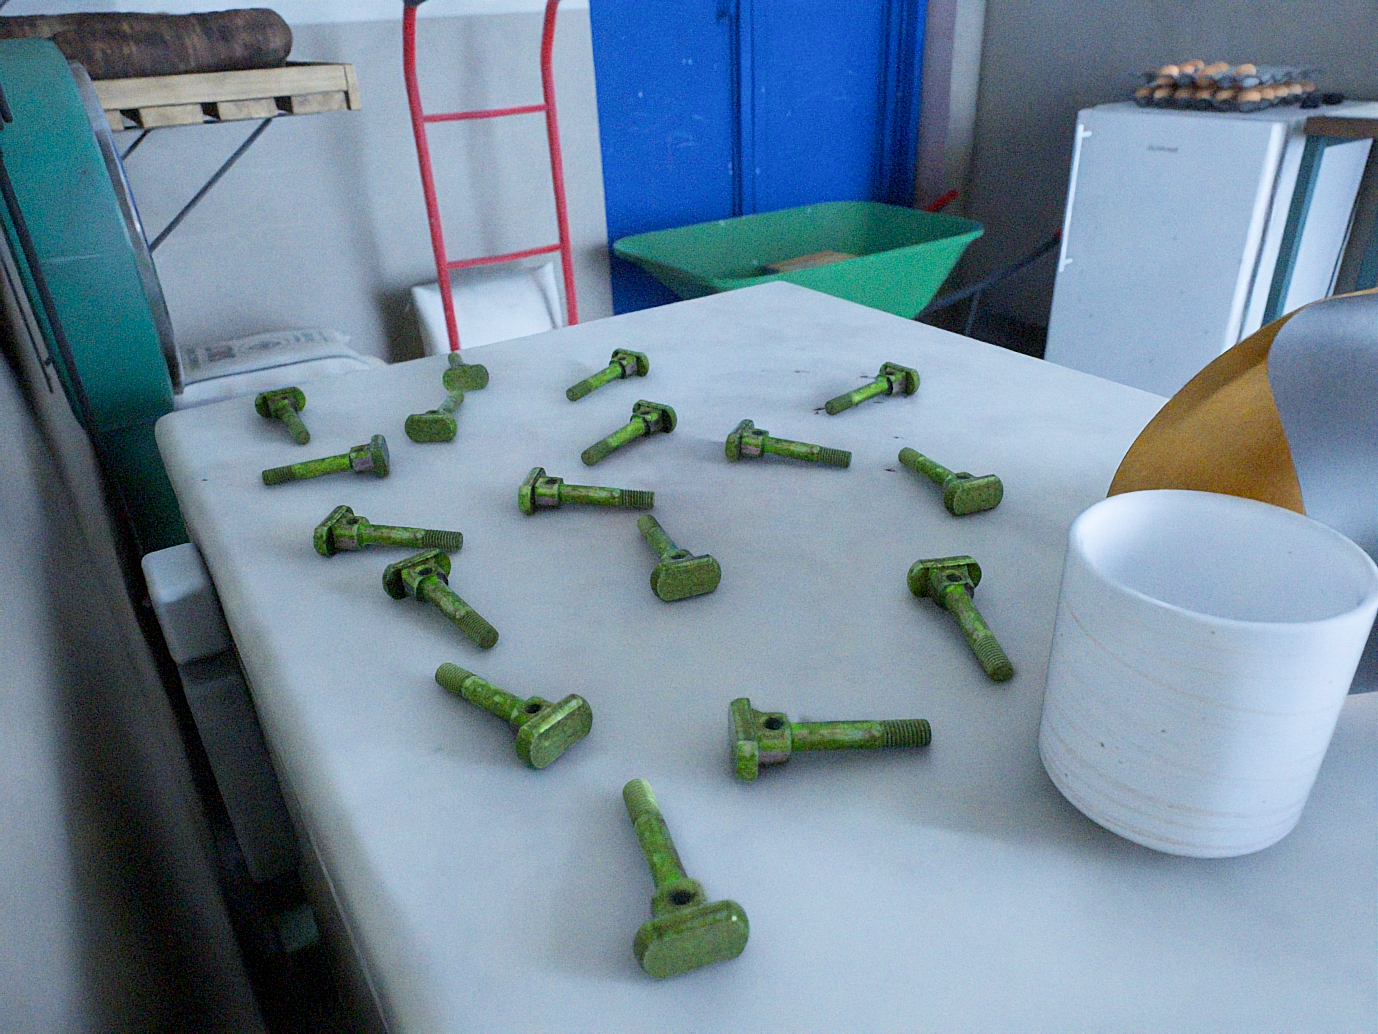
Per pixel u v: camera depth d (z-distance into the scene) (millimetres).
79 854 396
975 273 3265
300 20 1980
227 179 2017
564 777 335
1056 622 299
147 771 793
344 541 476
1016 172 3012
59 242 721
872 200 3273
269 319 2166
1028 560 448
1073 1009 250
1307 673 248
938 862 295
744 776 321
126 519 739
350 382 712
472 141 2260
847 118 3089
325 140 2090
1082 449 553
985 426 589
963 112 3051
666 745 347
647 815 302
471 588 448
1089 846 298
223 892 1236
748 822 313
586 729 348
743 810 317
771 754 327
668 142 2779
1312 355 301
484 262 2054
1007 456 549
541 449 587
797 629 407
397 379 713
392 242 2248
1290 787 270
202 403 1764
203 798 1541
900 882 289
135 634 1246
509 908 287
